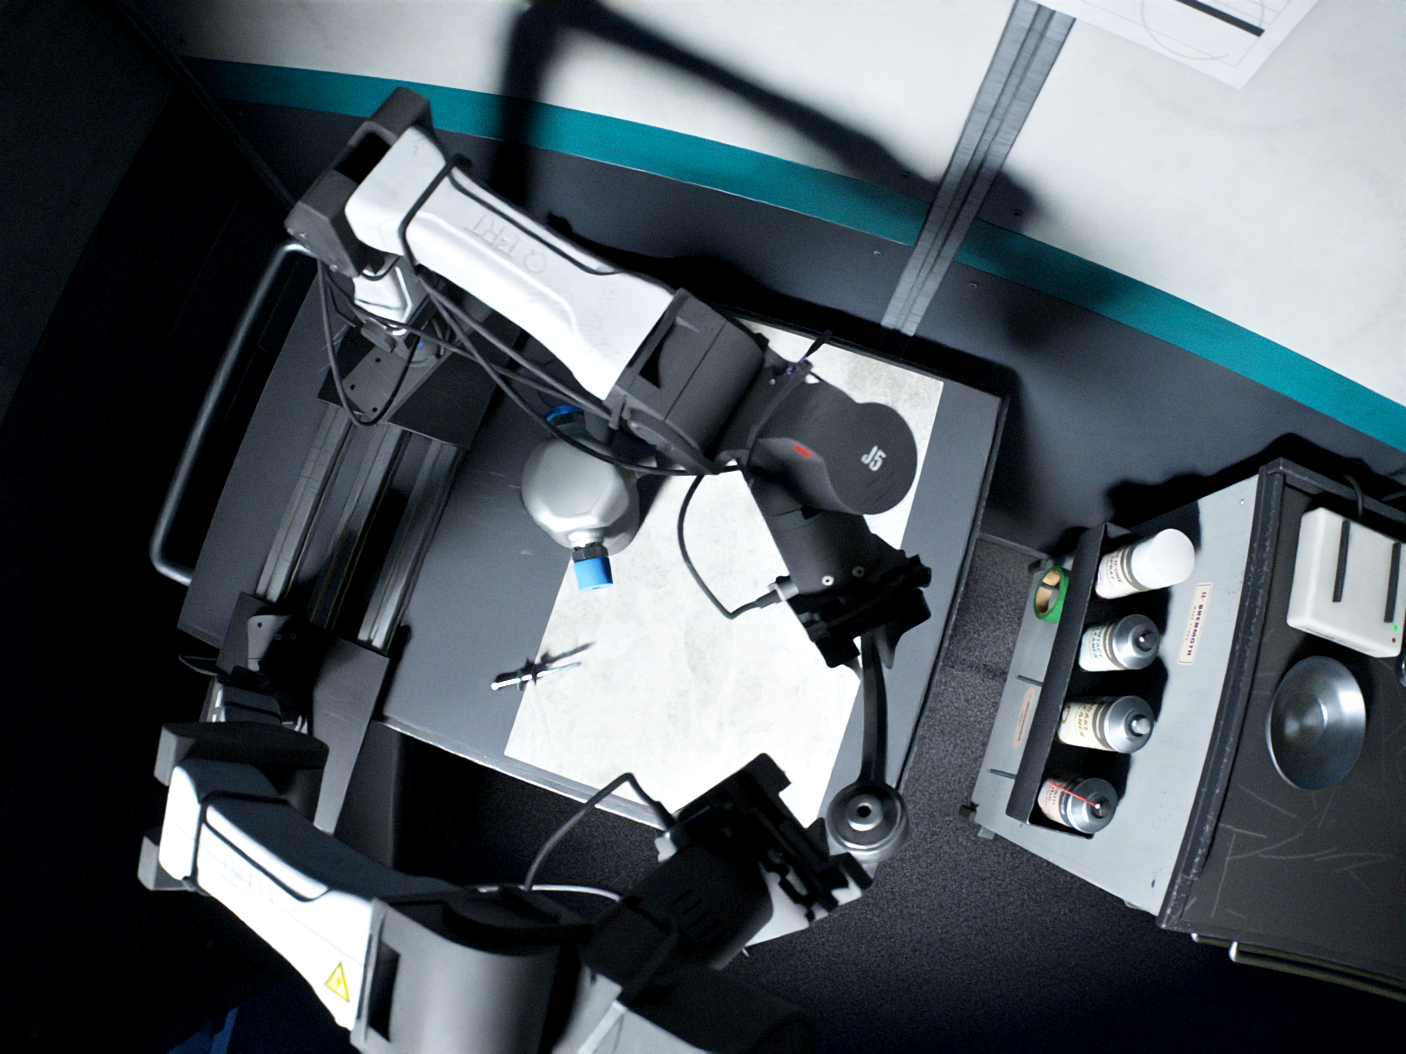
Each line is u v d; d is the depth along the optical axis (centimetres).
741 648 82.3
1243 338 67.3
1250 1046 145.1
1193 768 76.1
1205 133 46.6
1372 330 56.8
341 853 34.0
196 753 37.6
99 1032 101.9
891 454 41.4
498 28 60.6
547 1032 28.9
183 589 114.0
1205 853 68.3
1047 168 57.5
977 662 164.3
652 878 36.0
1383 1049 144.1
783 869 35.7
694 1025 26.7
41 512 80.1
